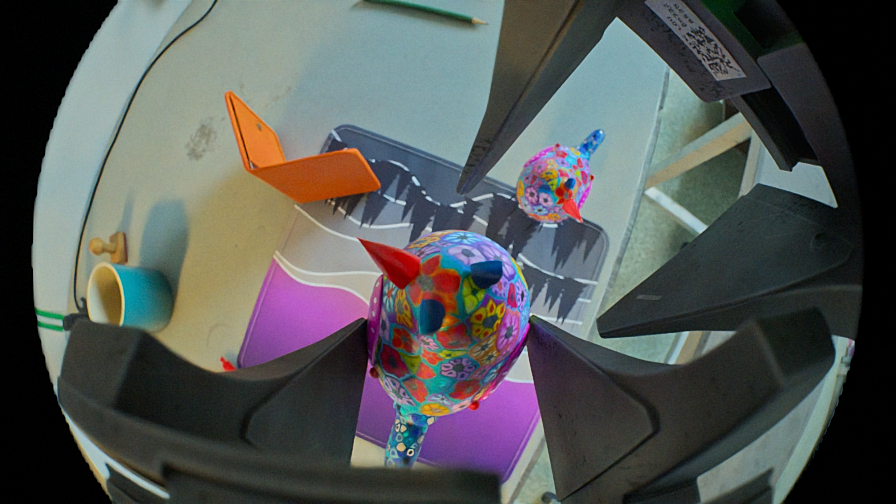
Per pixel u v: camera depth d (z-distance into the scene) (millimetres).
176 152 381
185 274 369
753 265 73
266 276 367
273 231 372
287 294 365
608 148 377
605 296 401
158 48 396
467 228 370
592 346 97
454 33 389
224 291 367
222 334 363
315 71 386
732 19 52
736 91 72
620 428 66
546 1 56
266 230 372
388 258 107
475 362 118
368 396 357
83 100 288
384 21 391
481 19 390
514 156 376
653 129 381
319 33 391
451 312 101
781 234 69
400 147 377
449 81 384
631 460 62
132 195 377
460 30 389
